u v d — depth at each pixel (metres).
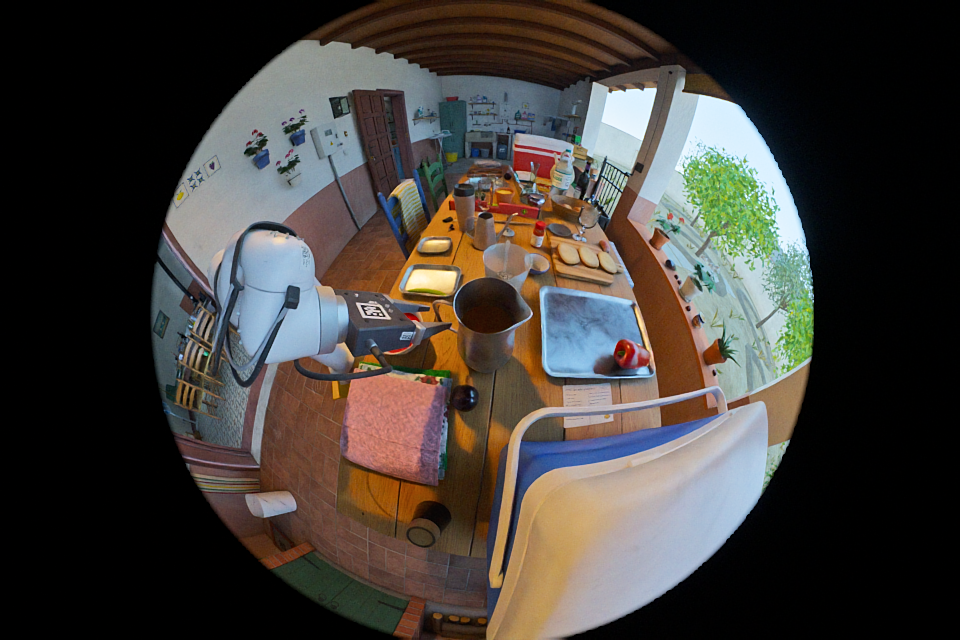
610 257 0.618
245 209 0.455
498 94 2.650
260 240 0.067
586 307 0.520
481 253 0.641
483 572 0.379
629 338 0.462
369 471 0.279
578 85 1.370
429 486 0.277
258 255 0.065
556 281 0.579
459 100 2.678
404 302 0.311
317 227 1.379
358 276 1.608
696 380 0.578
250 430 0.603
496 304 0.342
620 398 0.378
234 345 1.042
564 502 0.066
